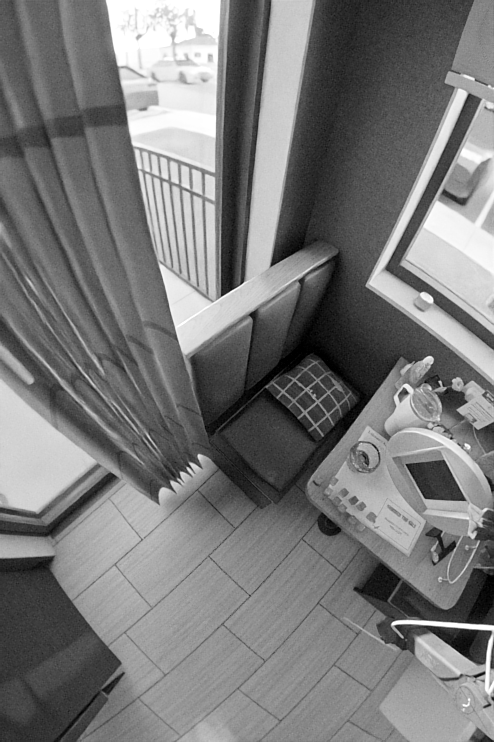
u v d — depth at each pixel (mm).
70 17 149
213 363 747
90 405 581
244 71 511
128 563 1187
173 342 621
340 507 722
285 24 384
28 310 356
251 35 427
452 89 404
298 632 1079
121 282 425
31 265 302
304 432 1167
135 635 1004
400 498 759
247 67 498
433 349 922
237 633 1063
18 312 352
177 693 872
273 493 1071
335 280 1068
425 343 934
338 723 813
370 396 1333
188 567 1213
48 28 132
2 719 291
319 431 1135
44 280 308
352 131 645
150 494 1169
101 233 353
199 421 1016
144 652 964
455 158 609
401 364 1025
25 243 267
